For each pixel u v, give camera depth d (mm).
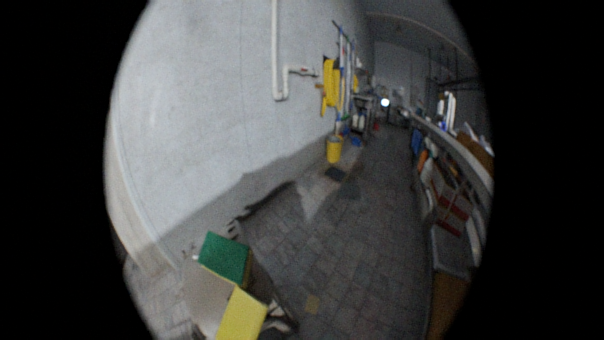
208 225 698
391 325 257
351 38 1835
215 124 617
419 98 3650
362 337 286
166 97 288
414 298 293
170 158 394
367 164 1754
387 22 2326
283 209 1127
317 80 1325
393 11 1540
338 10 1224
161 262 321
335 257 751
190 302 122
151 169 272
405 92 4259
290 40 853
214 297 172
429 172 354
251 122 837
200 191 615
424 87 3151
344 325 382
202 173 610
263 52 716
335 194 1272
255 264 275
